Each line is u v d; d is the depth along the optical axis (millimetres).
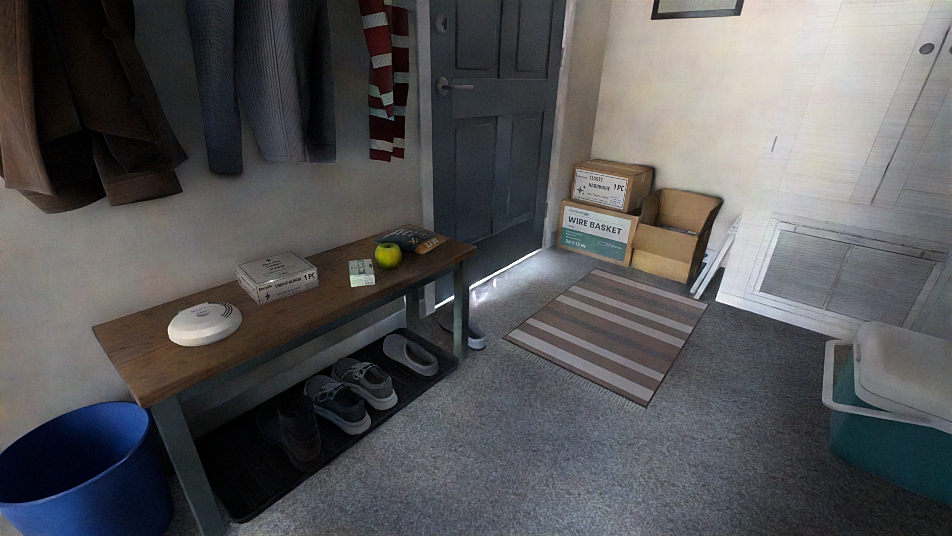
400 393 1350
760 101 2015
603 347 1611
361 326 1529
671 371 1500
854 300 1660
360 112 1271
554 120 2192
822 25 1458
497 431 1228
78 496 743
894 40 1366
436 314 1806
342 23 1147
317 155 1091
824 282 1707
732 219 2250
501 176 1957
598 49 2330
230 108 899
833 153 1549
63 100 655
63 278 847
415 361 1416
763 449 1195
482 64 1641
